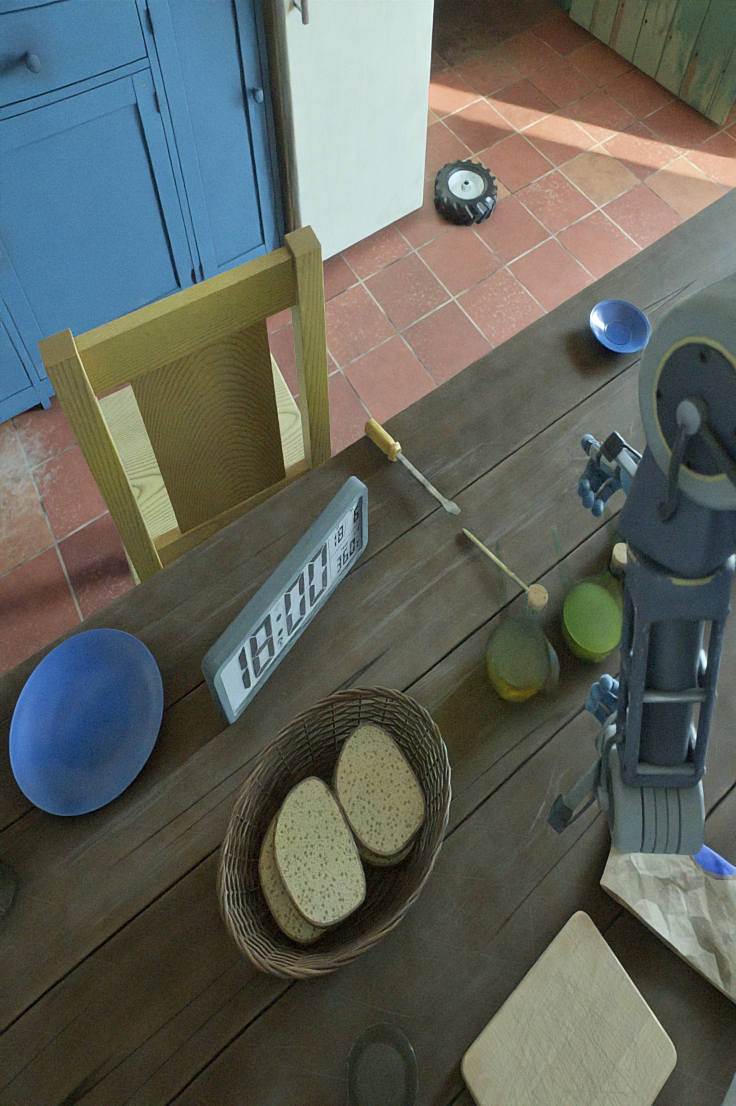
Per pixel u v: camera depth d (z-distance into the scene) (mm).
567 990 723
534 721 875
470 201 2514
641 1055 699
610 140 2810
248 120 1991
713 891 772
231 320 972
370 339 2278
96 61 1662
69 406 902
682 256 1295
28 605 1814
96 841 806
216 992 736
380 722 841
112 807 824
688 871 780
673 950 750
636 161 2744
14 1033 722
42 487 1991
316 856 764
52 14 1566
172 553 1238
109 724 865
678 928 754
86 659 901
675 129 2846
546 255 2476
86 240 1903
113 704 877
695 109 2910
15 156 1681
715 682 483
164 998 733
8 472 2016
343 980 741
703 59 2789
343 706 827
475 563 983
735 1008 734
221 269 2223
